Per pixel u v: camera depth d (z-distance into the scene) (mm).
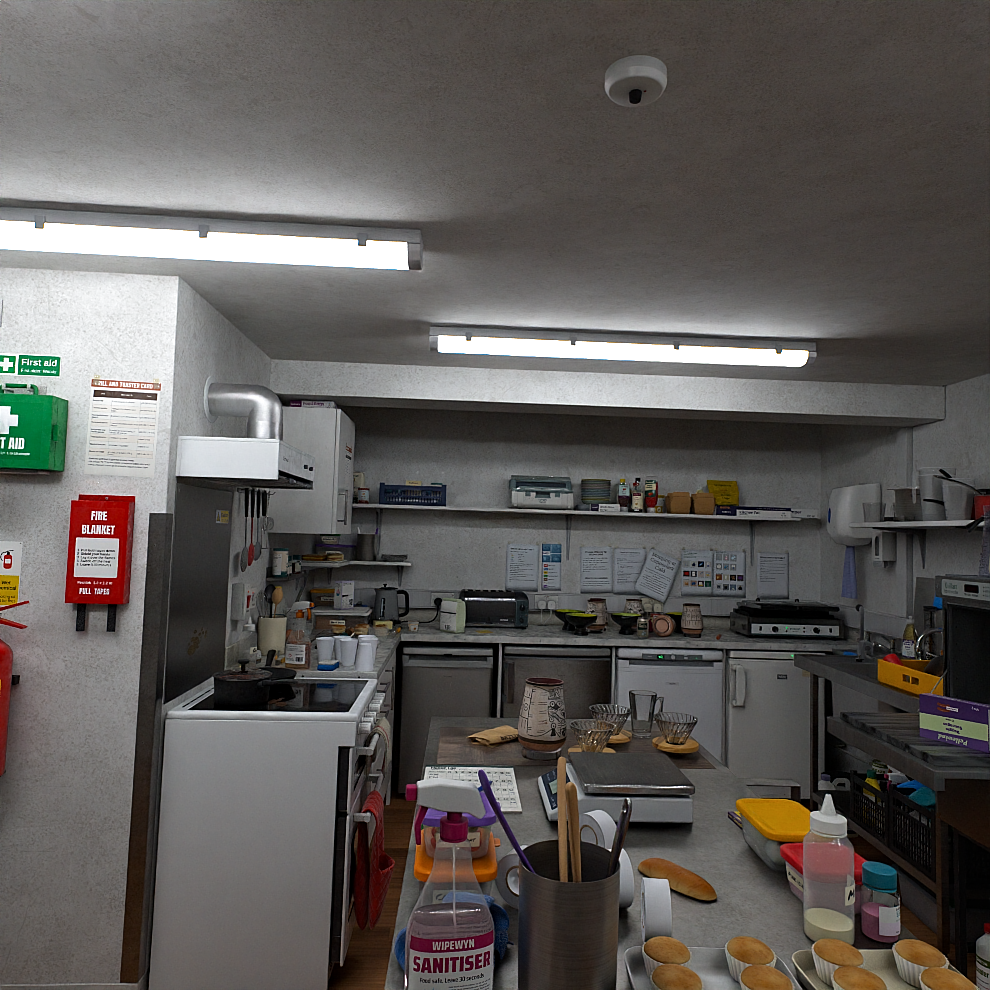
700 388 3653
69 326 2386
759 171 1615
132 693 2335
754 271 2210
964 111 1378
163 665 2386
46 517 2351
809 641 4410
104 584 2304
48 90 1401
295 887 2382
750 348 2944
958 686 2609
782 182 1662
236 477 2441
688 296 2453
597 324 2806
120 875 2305
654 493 4639
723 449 4939
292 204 1849
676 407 3642
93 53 1286
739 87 1320
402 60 1272
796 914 1173
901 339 2896
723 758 4291
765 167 1597
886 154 1533
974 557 3463
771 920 1152
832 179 1643
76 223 1925
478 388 3599
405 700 4169
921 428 3893
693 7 1127
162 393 2389
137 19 1195
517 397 3606
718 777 1830
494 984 966
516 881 1188
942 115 1392
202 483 2685
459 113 1426
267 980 2363
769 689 4271
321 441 3613
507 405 3686
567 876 978
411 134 1506
